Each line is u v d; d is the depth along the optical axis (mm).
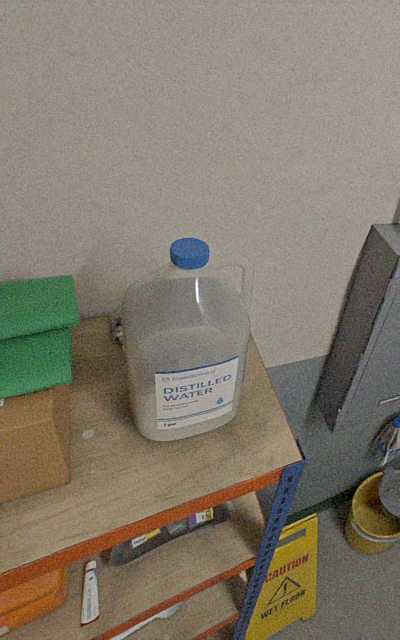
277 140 696
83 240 641
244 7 552
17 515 477
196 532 785
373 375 1117
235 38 570
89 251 657
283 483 638
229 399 594
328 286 996
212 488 558
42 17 466
